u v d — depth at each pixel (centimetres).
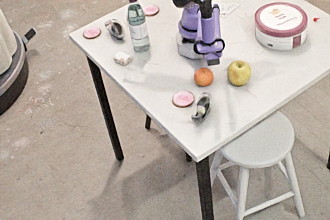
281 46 173.4
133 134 257.3
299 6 190.5
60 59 306.8
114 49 186.1
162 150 247.8
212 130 153.4
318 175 225.8
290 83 163.2
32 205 233.3
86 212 227.5
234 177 231.5
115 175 240.5
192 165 239.3
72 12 341.3
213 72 171.1
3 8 359.0
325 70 165.6
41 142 260.9
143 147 250.6
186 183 232.5
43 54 312.7
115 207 227.8
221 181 208.1
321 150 235.4
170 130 155.4
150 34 189.7
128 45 186.7
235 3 197.2
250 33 183.4
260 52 175.5
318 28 181.4
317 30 180.6
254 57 174.0
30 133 266.4
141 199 229.2
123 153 249.4
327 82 266.2
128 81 173.0
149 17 197.5
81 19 333.9
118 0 344.2
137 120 263.6
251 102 159.4
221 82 167.3
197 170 162.0
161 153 246.6
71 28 328.1
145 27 176.4
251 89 163.4
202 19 123.9
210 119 156.6
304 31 172.8
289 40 171.5
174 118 158.7
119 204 228.7
